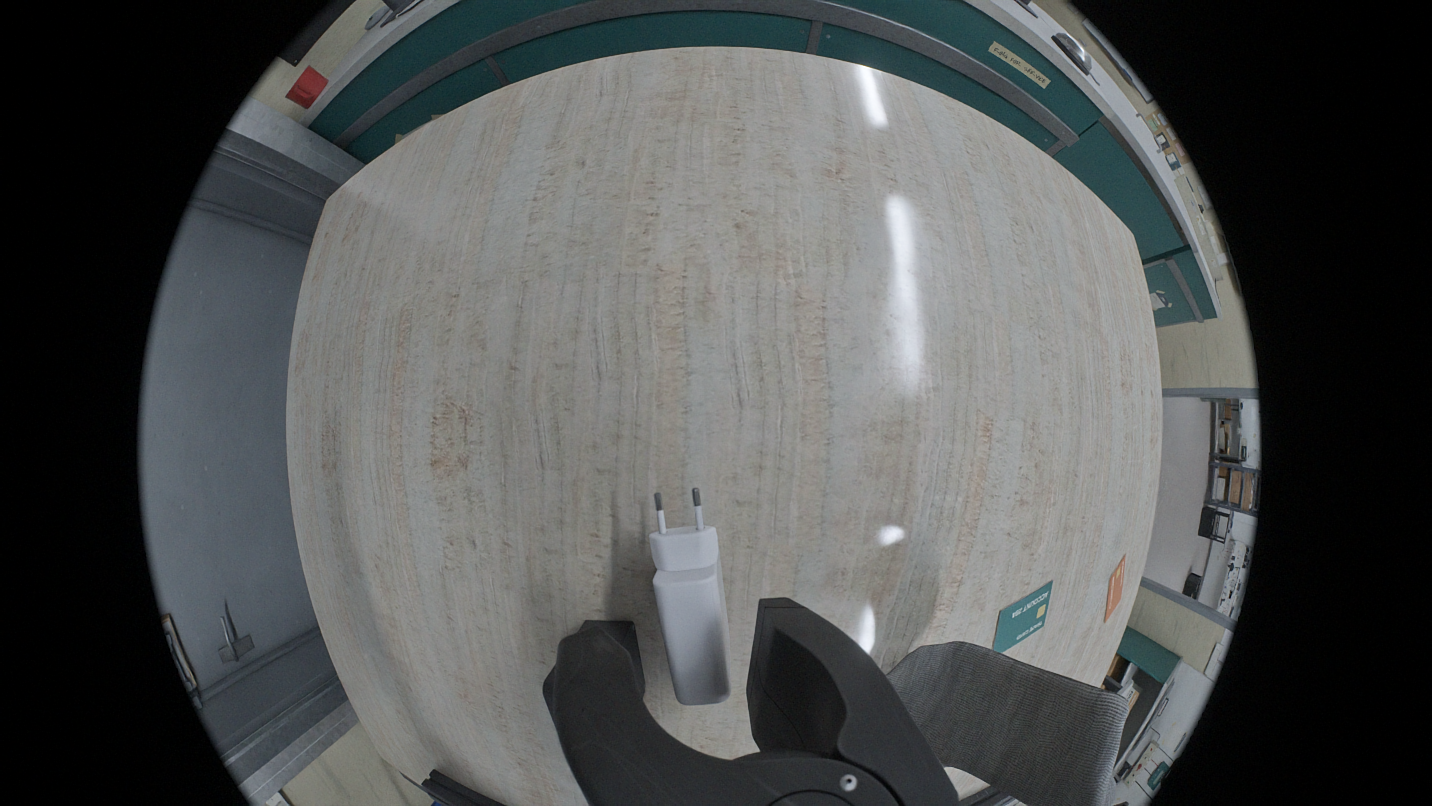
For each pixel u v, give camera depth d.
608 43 0.293
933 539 0.209
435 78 0.245
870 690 0.073
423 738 0.261
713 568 0.156
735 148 0.199
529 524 0.225
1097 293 0.178
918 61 0.236
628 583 0.223
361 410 0.231
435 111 0.330
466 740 0.252
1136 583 0.190
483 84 0.314
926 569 0.211
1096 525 0.196
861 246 0.199
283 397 0.440
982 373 0.199
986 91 0.221
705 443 0.214
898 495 0.209
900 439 0.207
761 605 0.132
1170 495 0.849
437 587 0.236
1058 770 0.055
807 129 0.194
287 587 0.416
